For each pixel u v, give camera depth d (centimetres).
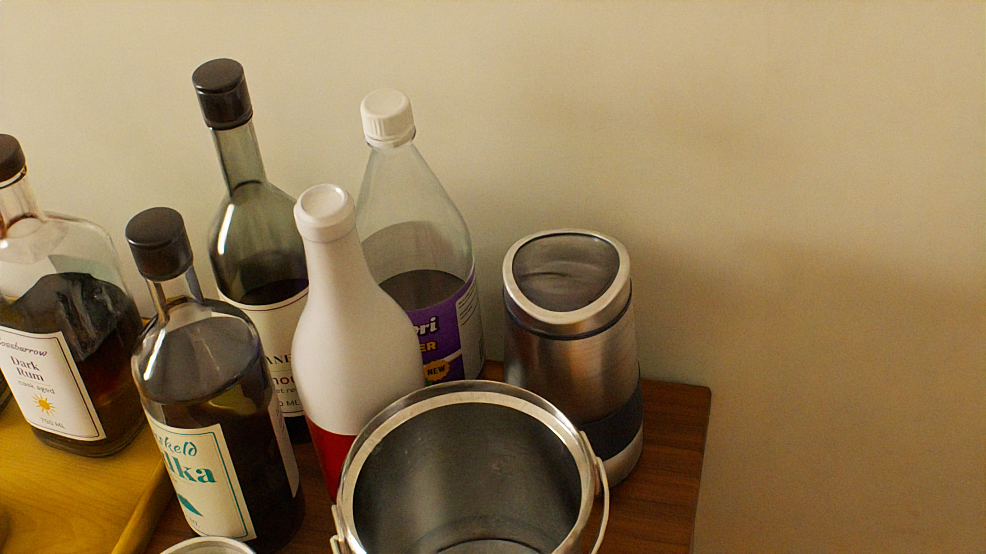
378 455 76.6
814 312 90.7
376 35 83.6
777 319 92.0
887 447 98.1
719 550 111.8
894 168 81.0
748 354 95.0
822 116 79.7
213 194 97.2
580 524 69.3
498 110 85.3
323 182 93.6
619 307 80.1
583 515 69.7
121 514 91.5
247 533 85.6
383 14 82.4
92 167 98.3
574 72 81.9
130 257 104.3
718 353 95.7
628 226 89.4
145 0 86.3
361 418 77.1
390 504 79.7
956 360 90.5
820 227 85.5
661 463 91.8
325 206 71.0
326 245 71.2
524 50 81.6
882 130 79.3
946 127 78.2
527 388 83.8
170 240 72.0
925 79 76.3
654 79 80.8
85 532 90.6
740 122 81.4
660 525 88.0
